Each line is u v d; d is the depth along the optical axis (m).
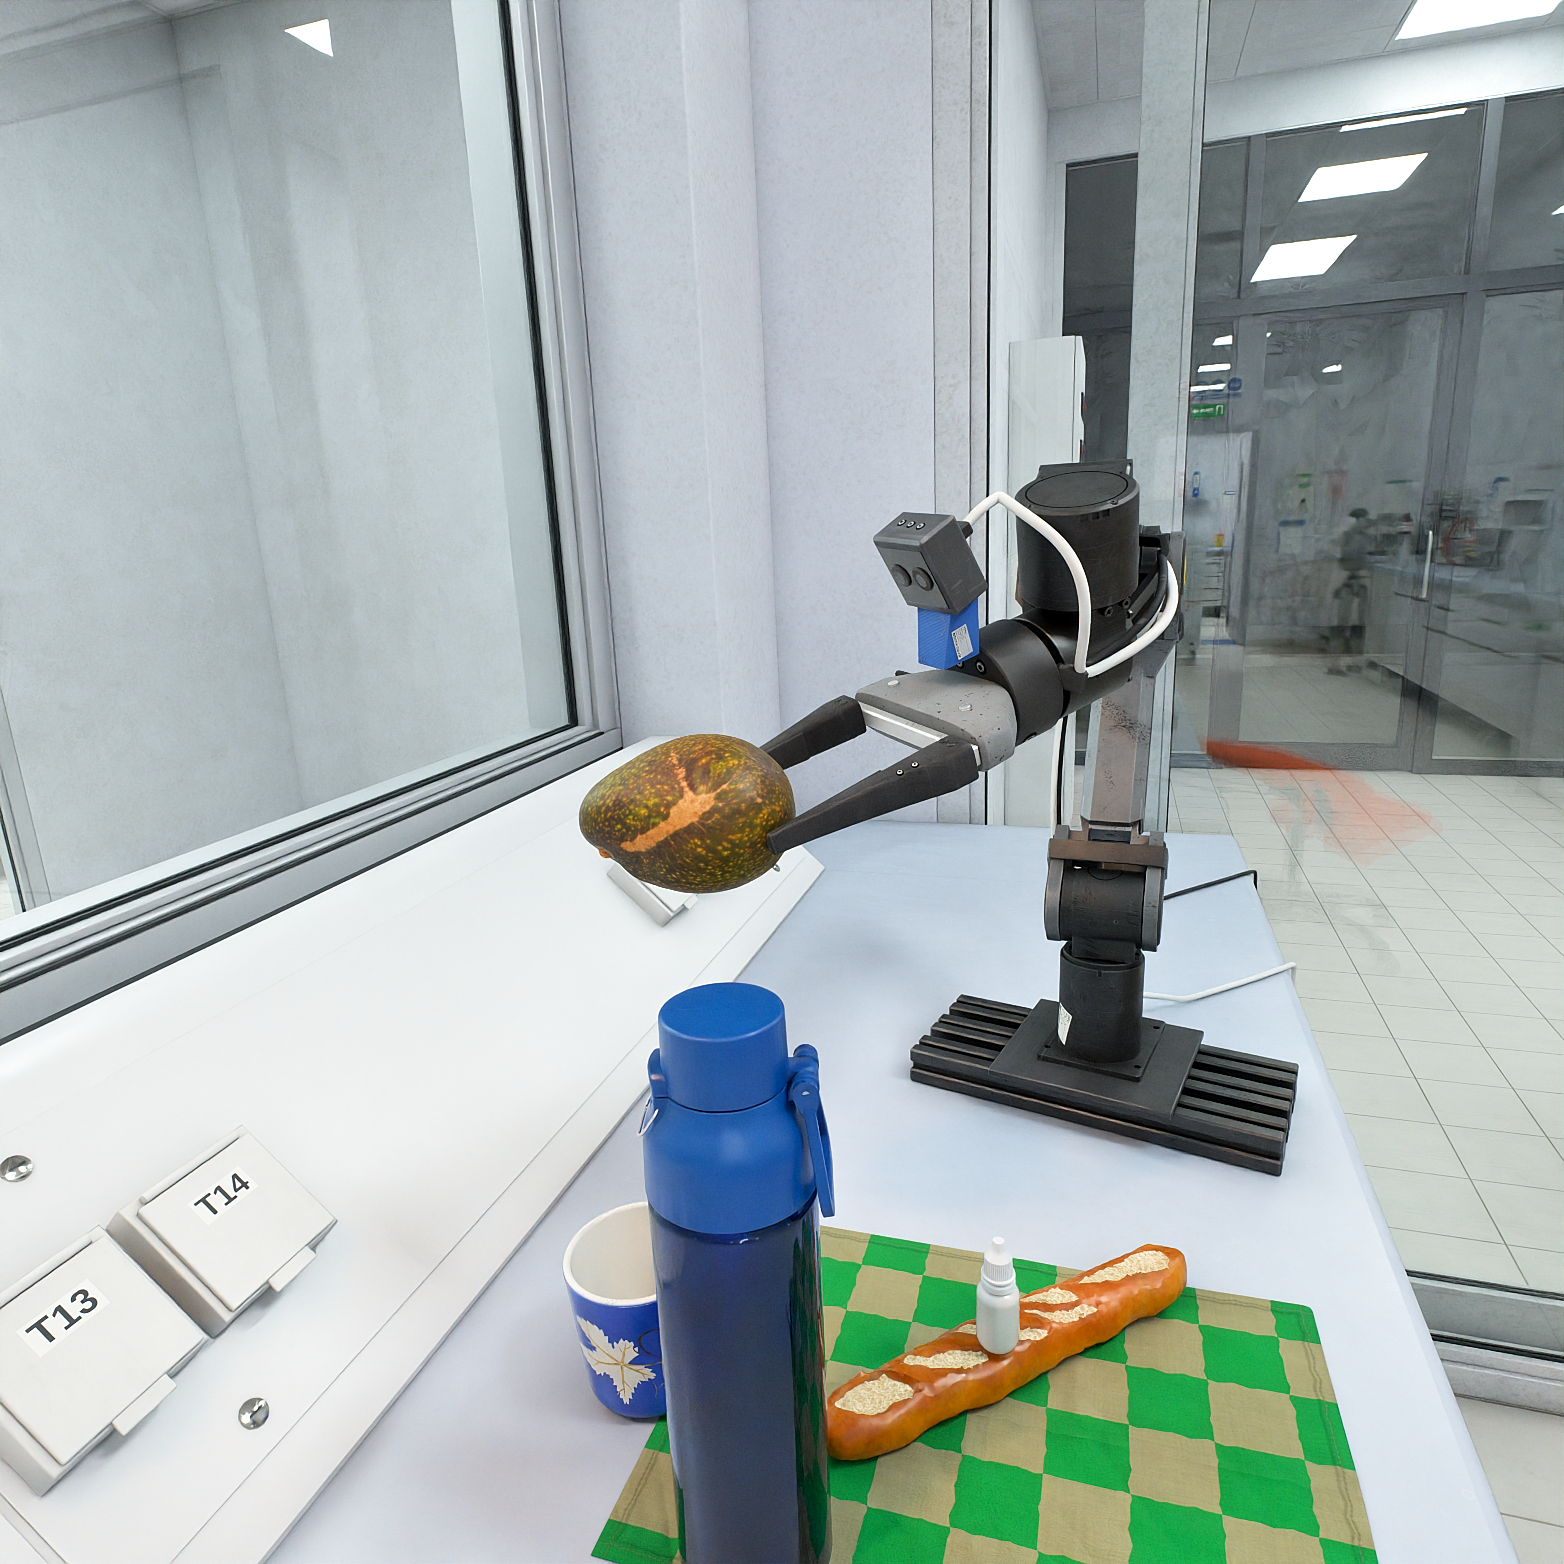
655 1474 0.500
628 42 1.193
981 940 1.124
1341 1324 0.573
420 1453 0.519
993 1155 0.741
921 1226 0.670
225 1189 0.546
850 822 0.445
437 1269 0.617
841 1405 0.511
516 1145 0.719
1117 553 0.482
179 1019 0.627
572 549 1.309
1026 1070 0.785
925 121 1.340
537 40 1.177
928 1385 0.515
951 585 0.466
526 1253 0.662
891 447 1.458
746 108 1.377
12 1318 0.449
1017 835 1.494
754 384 1.444
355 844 0.924
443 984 0.784
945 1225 0.670
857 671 1.556
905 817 1.592
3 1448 0.430
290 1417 0.510
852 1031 0.934
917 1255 0.642
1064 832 0.793
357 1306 0.570
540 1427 0.531
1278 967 1.011
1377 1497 0.473
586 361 1.307
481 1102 0.727
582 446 1.307
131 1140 0.557
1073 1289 0.572
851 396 1.457
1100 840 0.818
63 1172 0.524
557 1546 0.468
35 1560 0.416
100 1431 0.441
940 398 1.424
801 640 1.571
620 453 1.324
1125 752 0.804
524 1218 0.682
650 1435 0.522
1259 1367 0.546
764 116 1.399
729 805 0.431
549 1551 0.465
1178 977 1.012
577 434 1.294
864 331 1.429
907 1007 0.976
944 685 0.508
